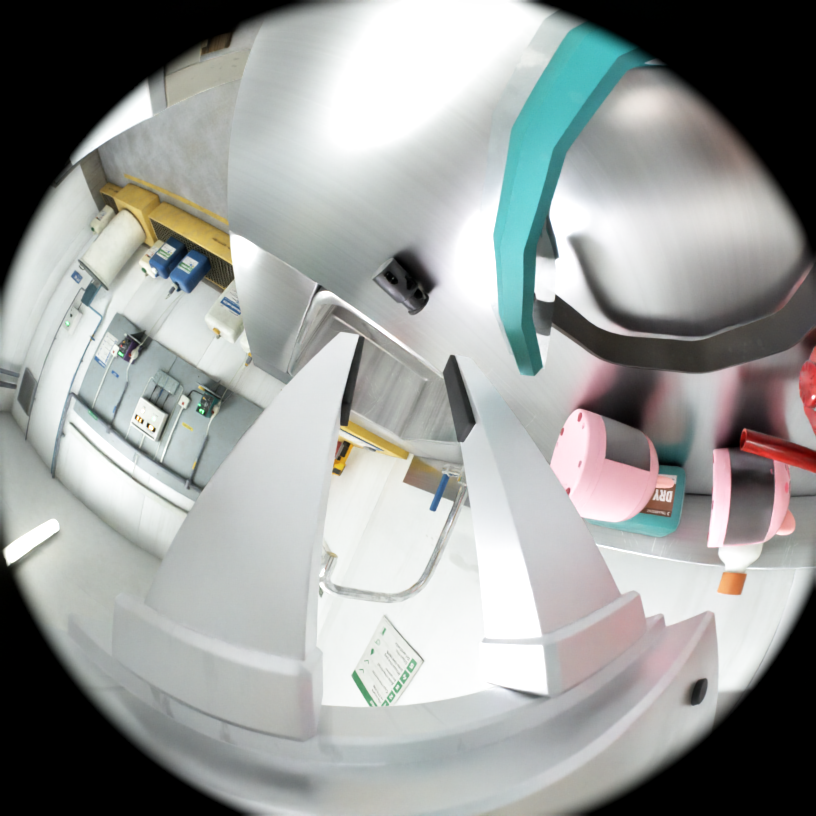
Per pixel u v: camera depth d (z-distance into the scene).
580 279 0.089
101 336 0.948
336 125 0.052
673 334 0.078
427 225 0.098
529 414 0.238
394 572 0.653
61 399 0.625
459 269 0.118
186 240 1.063
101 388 0.989
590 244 0.071
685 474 0.160
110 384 1.057
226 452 1.743
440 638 0.420
